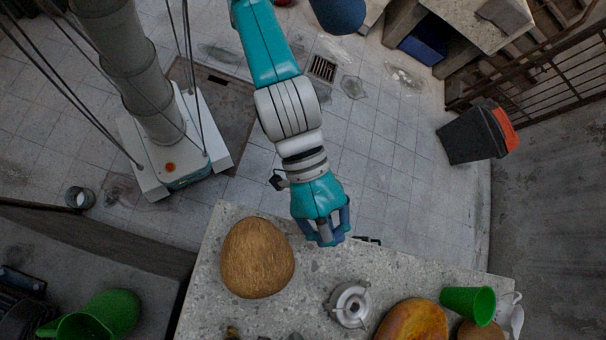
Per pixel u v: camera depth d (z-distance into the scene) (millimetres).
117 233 853
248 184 1257
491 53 1538
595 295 1001
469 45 1625
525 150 1749
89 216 954
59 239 463
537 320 1260
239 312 359
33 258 421
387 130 1669
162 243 1032
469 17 1353
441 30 2042
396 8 1772
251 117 1341
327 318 404
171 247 1010
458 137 1688
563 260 1245
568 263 1210
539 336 1206
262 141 1334
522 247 1548
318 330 394
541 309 1264
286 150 277
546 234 1409
